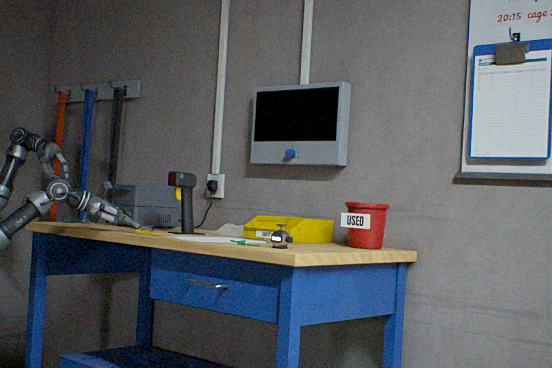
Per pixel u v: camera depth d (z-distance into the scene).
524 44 1.999
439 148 2.193
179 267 2.120
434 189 2.197
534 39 2.007
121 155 3.170
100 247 2.777
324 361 2.427
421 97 2.240
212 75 2.831
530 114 1.985
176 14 2.983
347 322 2.375
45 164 2.772
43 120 3.556
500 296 2.050
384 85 2.327
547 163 1.968
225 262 2.003
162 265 2.168
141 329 2.931
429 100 2.222
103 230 2.330
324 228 2.337
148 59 3.083
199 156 2.857
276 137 2.546
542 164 1.977
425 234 2.209
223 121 2.781
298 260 1.817
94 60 3.329
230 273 1.989
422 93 2.238
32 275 2.593
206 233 2.514
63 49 3.492
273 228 2.444
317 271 1.918
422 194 2.222
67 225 2.501
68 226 2.442
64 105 3.369
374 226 2.164
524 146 1.993
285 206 2.566
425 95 2.231
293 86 2.509
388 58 2.323
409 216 2.247
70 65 3.449
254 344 2.628
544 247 1.977
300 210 2.522
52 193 2.224
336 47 2.456
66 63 3.471
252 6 2.713
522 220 2.019
